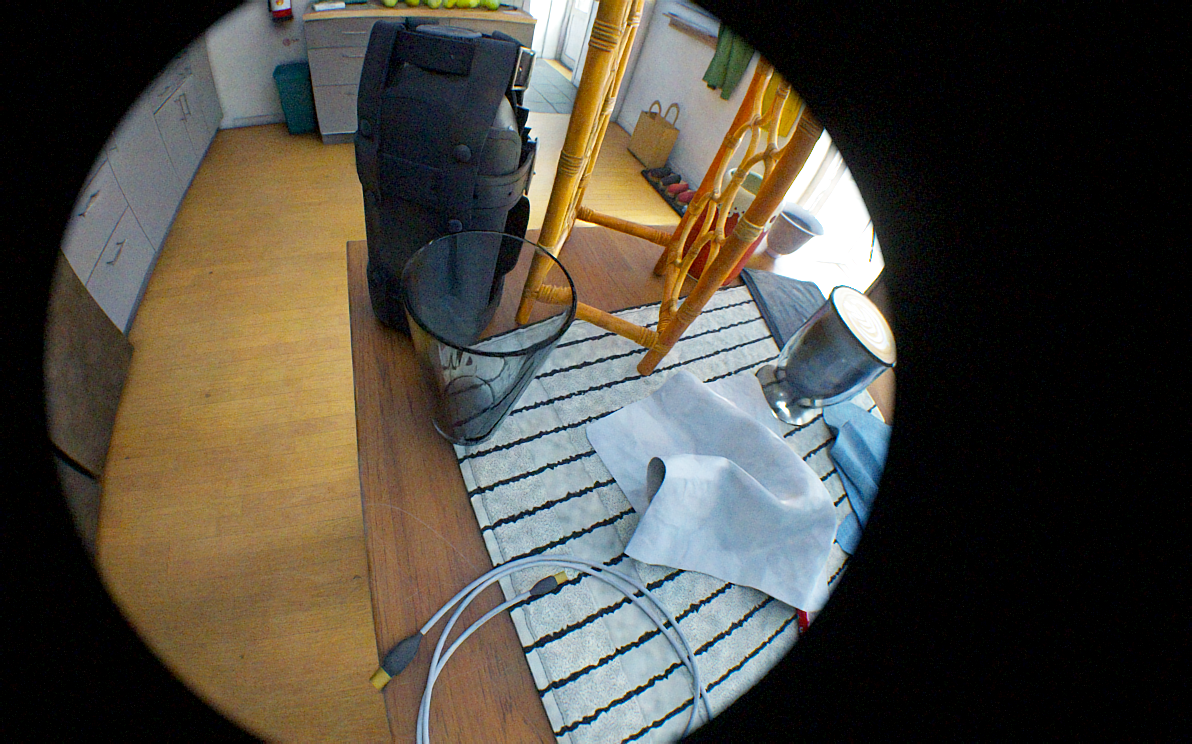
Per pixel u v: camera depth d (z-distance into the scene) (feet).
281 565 3.659
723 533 0.829
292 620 3.382
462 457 0.936
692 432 0.999
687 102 8.542
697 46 7.670
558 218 0.888
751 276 1.487
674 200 8.699
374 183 0.783
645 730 0.622
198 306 5.497
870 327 0.823
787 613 0.760
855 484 0.943
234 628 3.259
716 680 0.678
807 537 0.762
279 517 3.931
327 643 3.306
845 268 8.217
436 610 0.750
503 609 0.742
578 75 12.948
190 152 6.952
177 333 5.173
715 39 7.012
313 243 6.539
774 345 1.280
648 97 9.830
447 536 0.839
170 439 4.270
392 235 0.887
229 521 3.837
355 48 7.013
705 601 0.780
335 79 7.425
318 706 2.978
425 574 0.789
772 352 1.258
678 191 8.603
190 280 5.795
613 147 10.151
